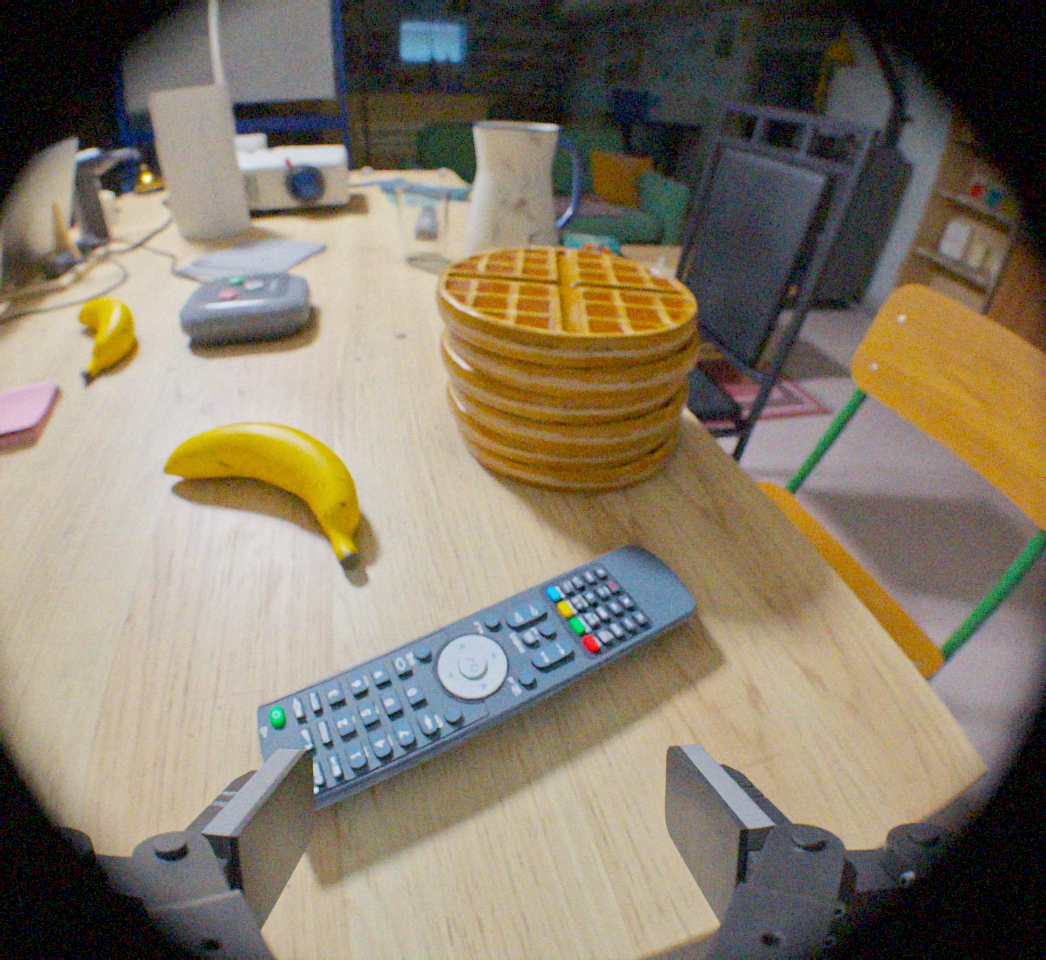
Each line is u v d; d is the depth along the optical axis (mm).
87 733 193
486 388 304
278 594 261
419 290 616
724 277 1015
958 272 2398
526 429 308
